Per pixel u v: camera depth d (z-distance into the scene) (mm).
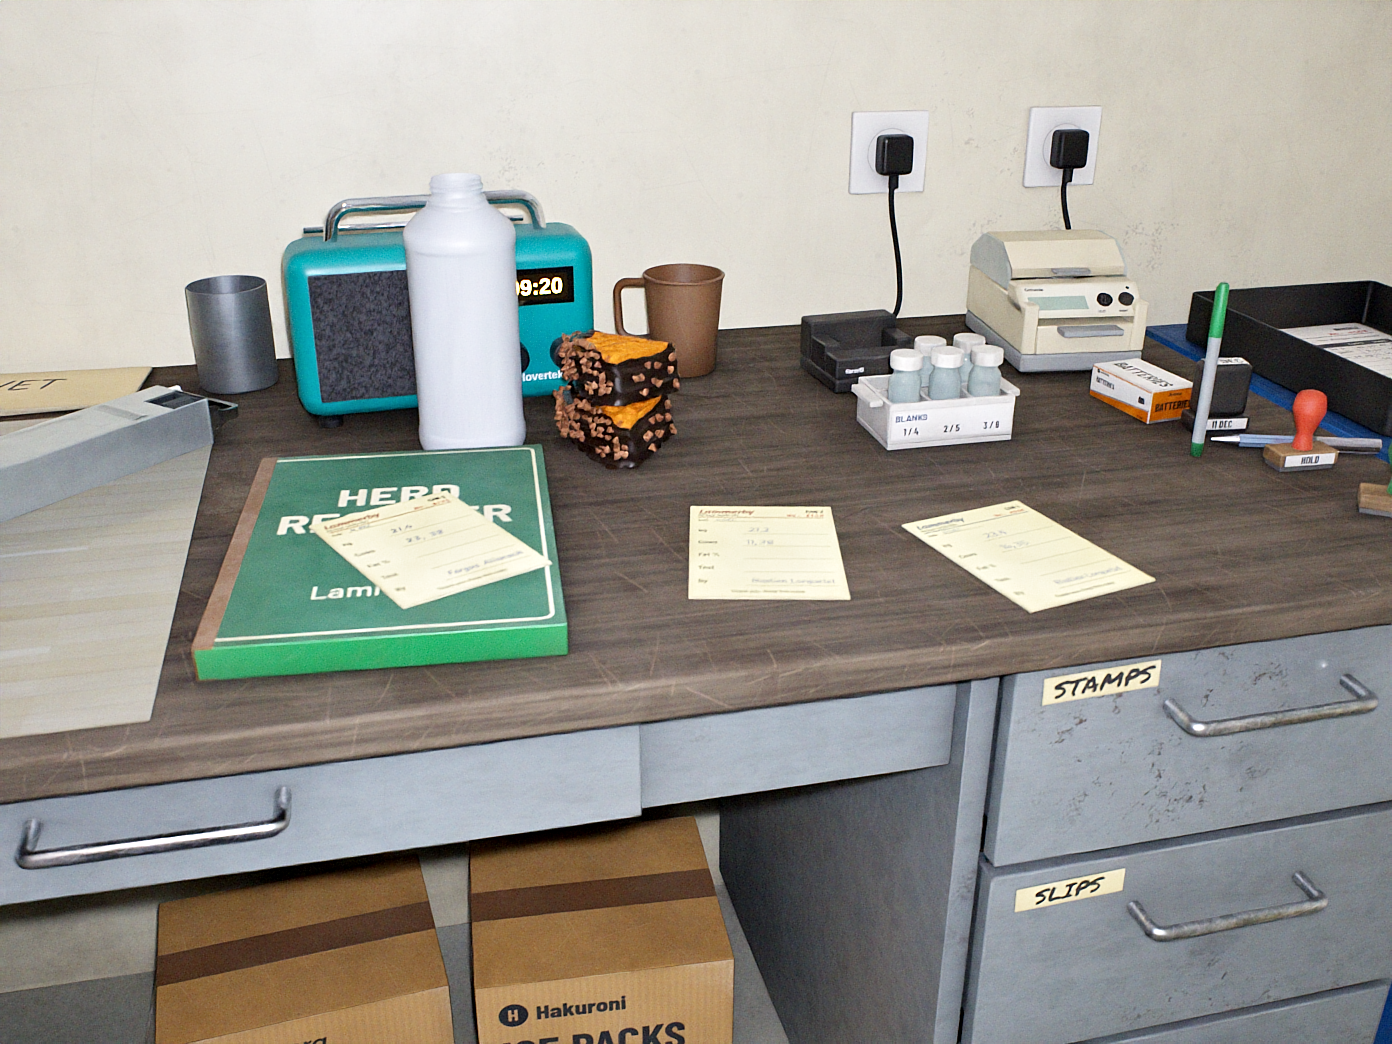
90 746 716
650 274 1294
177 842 754
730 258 1419
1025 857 937
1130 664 889
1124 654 855
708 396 1241
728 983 1364
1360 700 908
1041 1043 1021
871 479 1060
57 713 743
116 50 1202
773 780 905
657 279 1304
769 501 1019
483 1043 1342
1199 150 1498
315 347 1115
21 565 912
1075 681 883
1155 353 1370
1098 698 894
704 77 1337
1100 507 1012
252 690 768
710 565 916
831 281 1457
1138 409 1186
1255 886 1007
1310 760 966
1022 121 1435
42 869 782
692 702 792
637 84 1324
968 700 894
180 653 806
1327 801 988
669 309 1257
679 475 1066
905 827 1034
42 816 768
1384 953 1077
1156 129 1475
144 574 901
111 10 1188
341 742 747
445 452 1049
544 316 1162
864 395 1126
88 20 1187
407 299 1120
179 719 740
